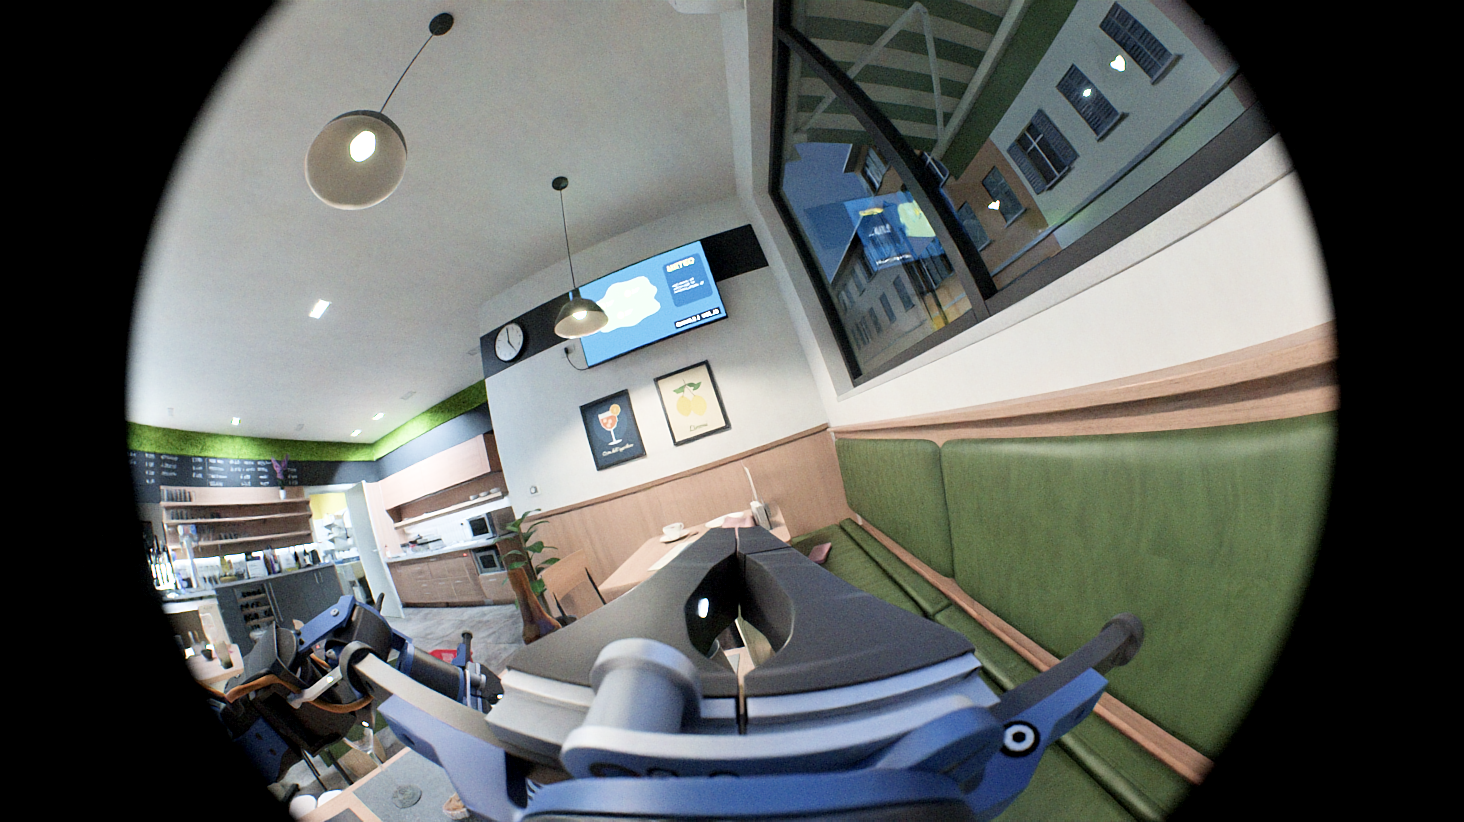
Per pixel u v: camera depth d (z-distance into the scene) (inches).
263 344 35.74
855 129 61.01
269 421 58.92
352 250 42.90
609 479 83.50
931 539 33.41
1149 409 7.97
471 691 6.84
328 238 34.85
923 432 34.30
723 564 3.66
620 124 54.35
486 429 143.17
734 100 52.88
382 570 108.73
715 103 56.24
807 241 72.17
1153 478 7.30
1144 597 6.49
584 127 51.53
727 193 89.04
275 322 35.87
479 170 48.66
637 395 85.43
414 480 143.25
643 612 2.56
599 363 83.47
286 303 35.84
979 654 19.64
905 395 37.70
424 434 145.81
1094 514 11.19
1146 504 7.59
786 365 84.04
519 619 102.70
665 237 90.08
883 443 45.86
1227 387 3.33
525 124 44.37
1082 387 12.41
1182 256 4.58
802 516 79.50
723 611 3.62
